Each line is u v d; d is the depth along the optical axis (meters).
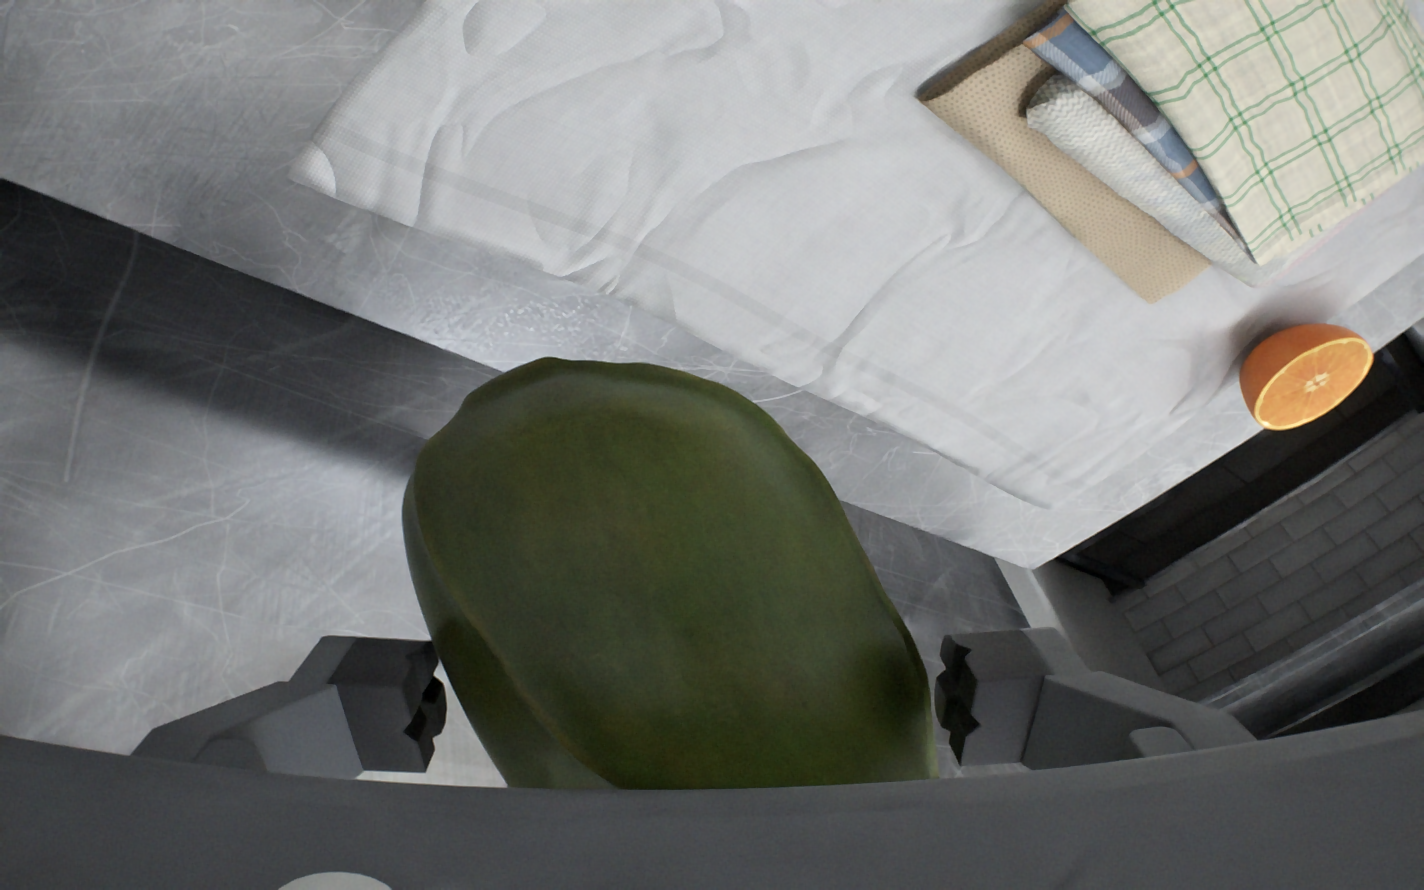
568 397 0.121
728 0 0.254
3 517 0.215
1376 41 0.257
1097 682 0.108
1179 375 0.420
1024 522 0.496
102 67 0.230
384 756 0.112
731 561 0.111
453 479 0.116
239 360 0.330
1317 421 1.912
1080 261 0.356
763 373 0.381
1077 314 0.379
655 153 0.295
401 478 0.340
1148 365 0.411
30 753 0.072
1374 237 0.365
